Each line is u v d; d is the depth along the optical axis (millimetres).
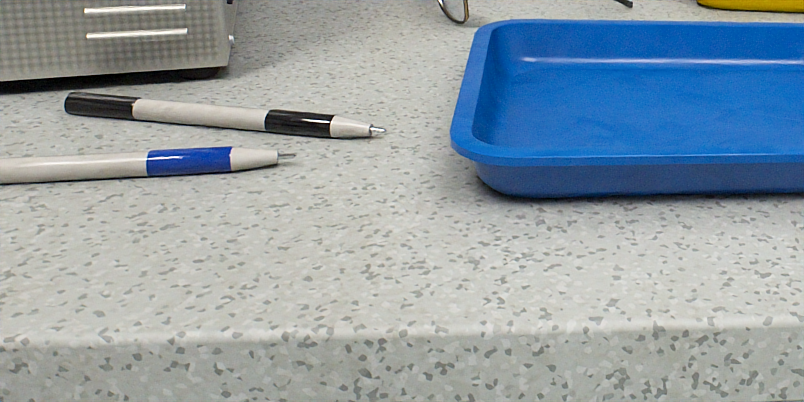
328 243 311
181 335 260
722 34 514
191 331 262
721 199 362
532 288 293
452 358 273
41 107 405
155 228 314
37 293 274
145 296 276
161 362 261
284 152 377
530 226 332
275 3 585
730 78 496
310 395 270
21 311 265
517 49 492
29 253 294
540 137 403
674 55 509
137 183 344
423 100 442
